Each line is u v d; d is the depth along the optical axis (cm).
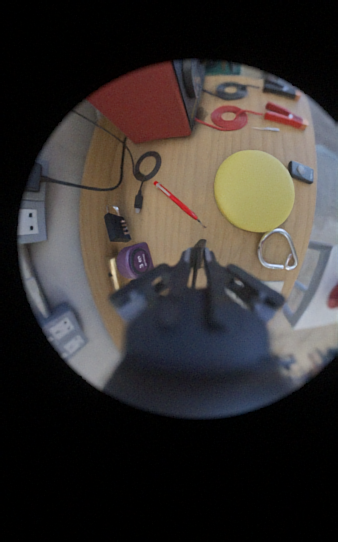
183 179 17.4
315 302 26.4
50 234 10.3
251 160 12.6
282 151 13.2
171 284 6.2
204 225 18.2
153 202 19.1
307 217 14.4
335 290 22.8
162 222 19.4
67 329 9.9
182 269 8.6
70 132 8.0
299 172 12.2
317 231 76.7
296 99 8.7
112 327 23.8
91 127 11.1
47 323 6.7
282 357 112.5
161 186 17.4
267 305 5.4
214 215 17.6
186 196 17.9
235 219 14.7
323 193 68.2
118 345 24.7
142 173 18.5
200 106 13.7
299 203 14.4
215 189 14.6
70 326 10.7
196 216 17.5
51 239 10.6
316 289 26.3
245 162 12.8
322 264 26.2
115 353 24.7
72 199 13.7
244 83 10.3
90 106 8.3
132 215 20.4
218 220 17.7
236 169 13.3
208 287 6.9
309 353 101.5
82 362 11.5
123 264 14.2
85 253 17.0
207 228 18.2
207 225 18.1
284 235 15.3
